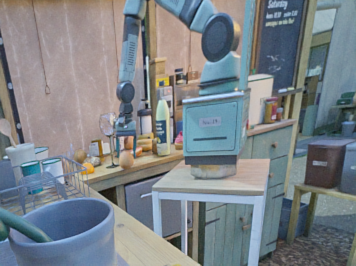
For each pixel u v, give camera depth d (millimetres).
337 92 5654
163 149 1383
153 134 1897
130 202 1367
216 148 927
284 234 2428
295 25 2079
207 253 1872
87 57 1623
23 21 1439
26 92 1549
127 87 1117
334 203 2927
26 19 1441
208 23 888
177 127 1824
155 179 1386
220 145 917
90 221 376
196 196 958
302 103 6838
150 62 1709
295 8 2029
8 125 1232
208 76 935
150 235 651
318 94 6013
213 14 886
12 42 1447
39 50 1510
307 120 5826
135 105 1842
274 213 2042
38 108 1601
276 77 2163
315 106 5674
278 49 2084
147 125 1728
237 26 897
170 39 1795
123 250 608
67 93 1641
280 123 1763
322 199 3059
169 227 1522
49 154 1712
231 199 897
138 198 1379
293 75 2220
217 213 1791
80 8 1527
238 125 868
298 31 2109
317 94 6564
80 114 1712
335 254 2151
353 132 5473
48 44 1518
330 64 5330
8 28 1422
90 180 1235
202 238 1837
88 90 1685
